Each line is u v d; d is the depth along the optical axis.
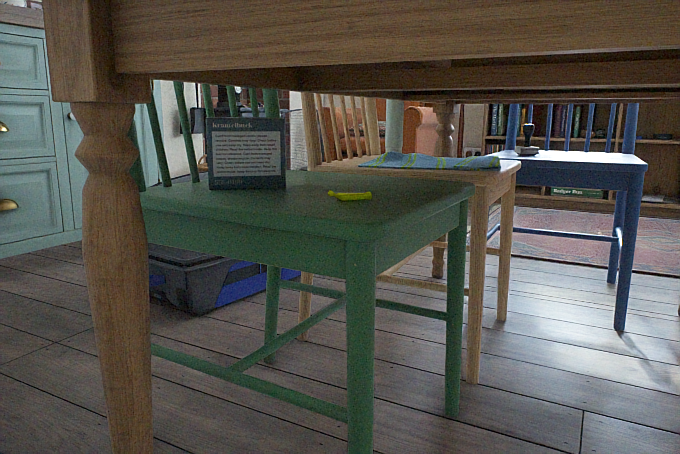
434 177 1.043
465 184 0.863
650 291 1.683
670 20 0.293
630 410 0.997
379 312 1.487
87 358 1.193
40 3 1.936
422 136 3.245
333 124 1.281
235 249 0.667
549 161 1.371
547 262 2.012
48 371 1.132
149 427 0.623
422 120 3.124
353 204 0.660
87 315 1.448
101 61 0.501
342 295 1.044
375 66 1.135
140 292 0.578
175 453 0.860
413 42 0.366
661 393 1.059
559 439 0.905
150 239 0.750
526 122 3.372
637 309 1.524
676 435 0.919
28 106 1.690
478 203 1.014
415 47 0.366
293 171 1.046
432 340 1.303
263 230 0.637
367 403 0.595
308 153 1.181
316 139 1.173
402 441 0.897
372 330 0.583
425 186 0.835
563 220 2.802
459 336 0.936
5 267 1.895
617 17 0.305
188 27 0.460
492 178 0.999
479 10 0.341
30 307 1.505
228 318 1.434
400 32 0.369
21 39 1.640
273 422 0.950
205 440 0.896
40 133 1.735
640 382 1.103
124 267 0.557
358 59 0.389
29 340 1.286
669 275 1.836
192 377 1.111
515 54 0.344
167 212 0.721
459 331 0.934
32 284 1.708
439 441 0.898
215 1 0.441
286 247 0.624
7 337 1.302
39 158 1.733
